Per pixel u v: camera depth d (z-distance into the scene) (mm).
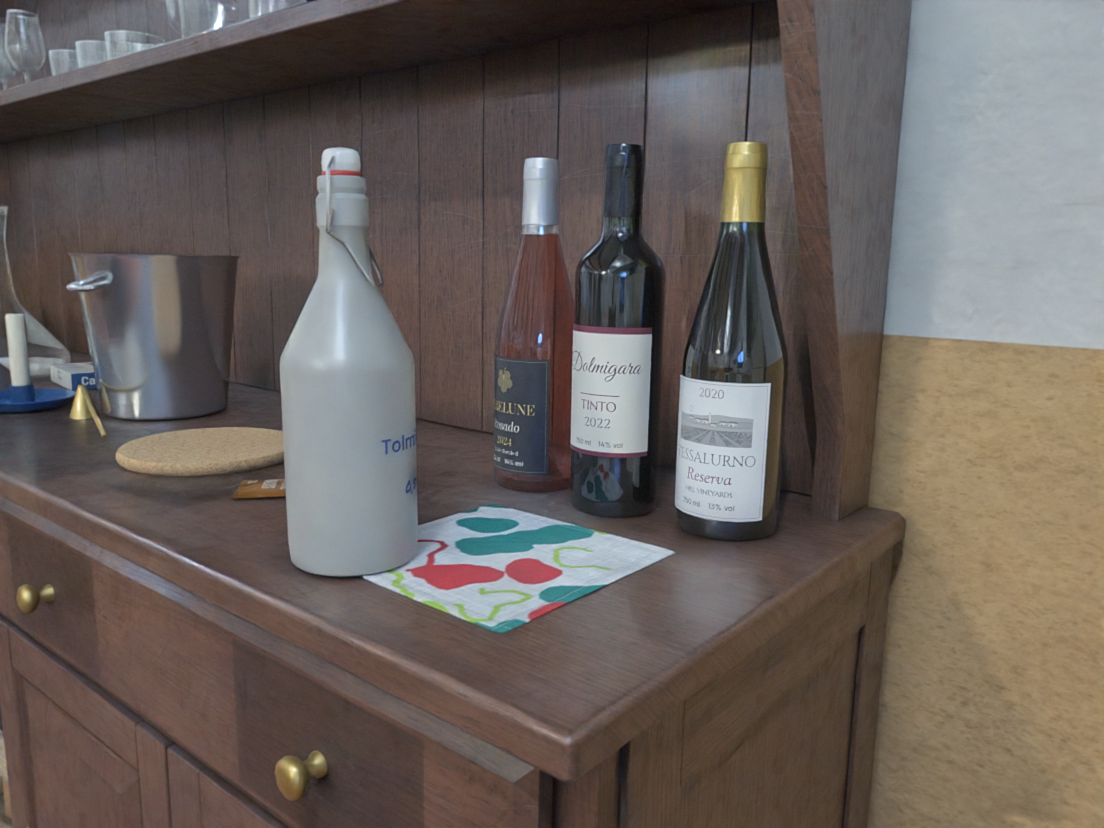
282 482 781
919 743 780
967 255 704
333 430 540
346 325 541
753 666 550
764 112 765
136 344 1039
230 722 624
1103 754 686
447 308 1055
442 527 669
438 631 488
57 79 1241
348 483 547
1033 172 667
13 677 926
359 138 1120
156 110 1402
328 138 1160
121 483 784
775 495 660
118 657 739
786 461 794
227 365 1135
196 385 1084
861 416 719
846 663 709
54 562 806
